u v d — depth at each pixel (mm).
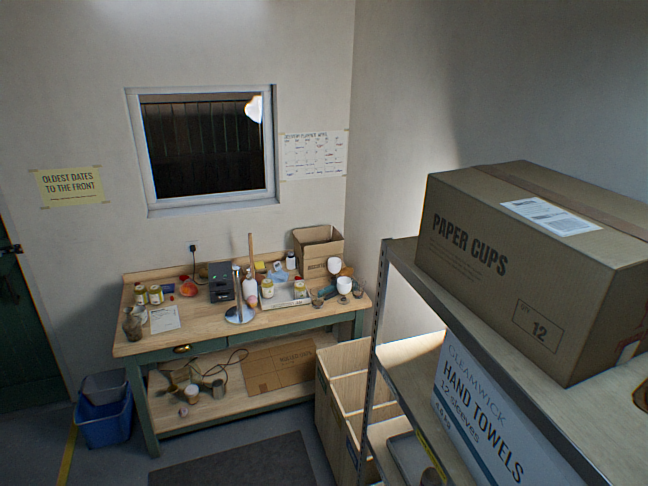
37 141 2025
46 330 2486
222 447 2518
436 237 988
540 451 766
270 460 2445
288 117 2374
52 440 2533
